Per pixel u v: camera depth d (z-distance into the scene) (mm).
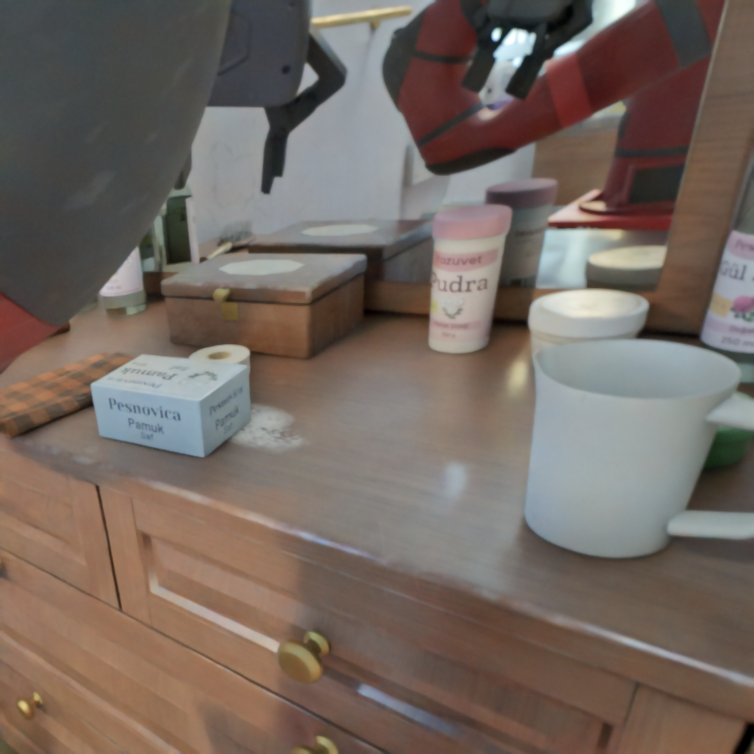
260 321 688
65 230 99
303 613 488
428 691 431
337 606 453
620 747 353
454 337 614
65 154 88
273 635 528
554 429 346
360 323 731
